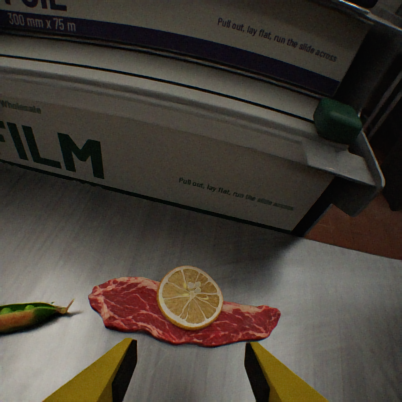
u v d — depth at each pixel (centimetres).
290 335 19.1
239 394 15.9
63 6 19.6
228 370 16.9
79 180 25.3
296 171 20.1
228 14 18.9
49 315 16.1
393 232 160.3
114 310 17.2
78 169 24.1
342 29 18.0
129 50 22.5
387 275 24.2
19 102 18.8
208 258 22.1
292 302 20.9
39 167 24.8
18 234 20.0
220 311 18.2
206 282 19.6
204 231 23.7
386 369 18.1
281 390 6.7
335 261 24.2
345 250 25.3
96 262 20.0
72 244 20.5
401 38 15.1
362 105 19.3
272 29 19.3
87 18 20.4
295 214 24.0
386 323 20.8
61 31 21.5
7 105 19.2
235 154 19.9
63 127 20.3
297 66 21.2
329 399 16.3
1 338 15.0
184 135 19.3
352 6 14.3
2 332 14.7
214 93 19.7
